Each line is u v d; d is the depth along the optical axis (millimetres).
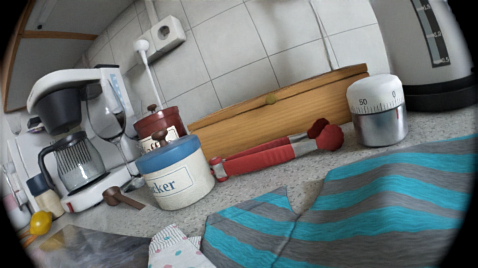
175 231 122
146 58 419
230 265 86
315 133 216
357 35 334
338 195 101
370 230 51
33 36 262
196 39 428
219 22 404
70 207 255
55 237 173
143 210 210
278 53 394
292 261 70
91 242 148
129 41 474
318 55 373
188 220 158
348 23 332
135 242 136
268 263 76
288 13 362
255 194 164
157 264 85
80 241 153
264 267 75
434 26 102
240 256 90
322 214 95
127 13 452
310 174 158
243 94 438
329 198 104
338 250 58
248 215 132
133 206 219
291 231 93
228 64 427
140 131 314
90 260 113
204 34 420
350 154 157
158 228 157
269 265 74
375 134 139
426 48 122
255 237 103
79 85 336
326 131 174
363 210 65
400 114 123
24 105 502
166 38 403
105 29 486
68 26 348
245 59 415
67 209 274
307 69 387
